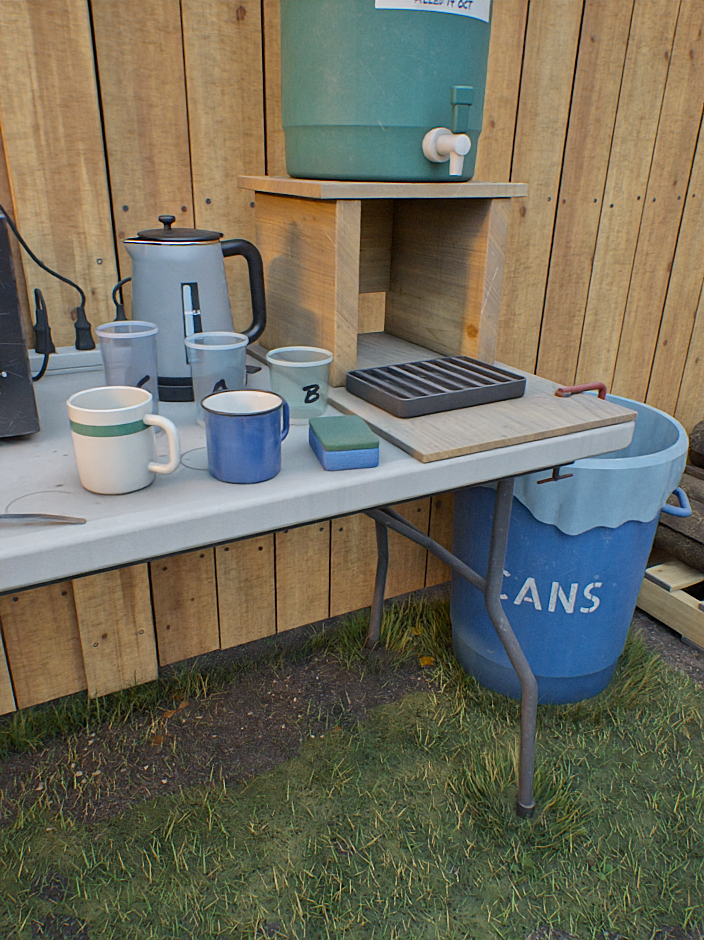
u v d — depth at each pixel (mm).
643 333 1912
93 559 670
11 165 1081
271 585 1619
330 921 1087
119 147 1158
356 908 1111
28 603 1359
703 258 1918
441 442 859
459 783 1335
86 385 1080
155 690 1511
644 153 1690
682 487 2049
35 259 1068
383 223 1297
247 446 746
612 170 1663
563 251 1678
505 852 1206
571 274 1715
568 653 1464
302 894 1129
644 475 1290
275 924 1086
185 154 1209
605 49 1534
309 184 954
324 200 979
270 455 765
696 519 1810
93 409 760
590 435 945
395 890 1140
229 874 1159
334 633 1748
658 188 1751
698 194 1823
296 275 1098
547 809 1272
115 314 1229
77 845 1203
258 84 1225
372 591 1775
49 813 1260
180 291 979
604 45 1529
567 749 1419
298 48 972
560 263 1686
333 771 1339
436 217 1191
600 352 1860
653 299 1883
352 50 928
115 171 1168
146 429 727
